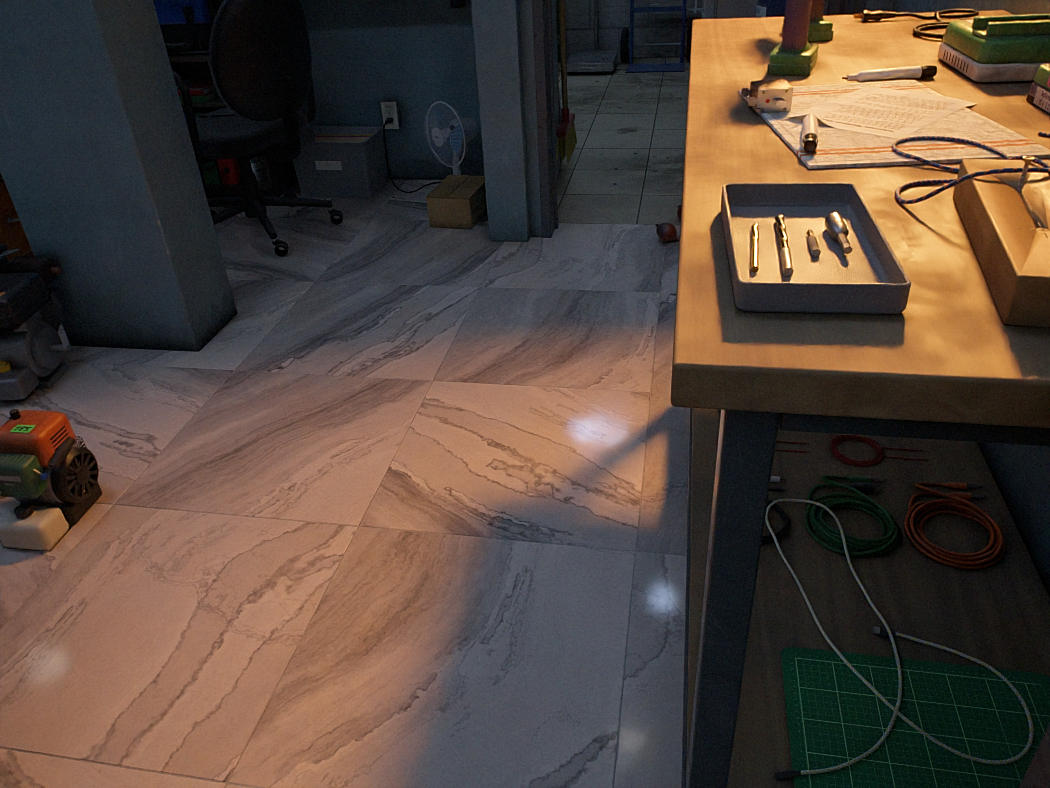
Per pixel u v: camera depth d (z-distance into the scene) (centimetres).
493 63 274.3
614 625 151.1
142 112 217.4
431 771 128.7
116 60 206.4
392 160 374.5
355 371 234.1
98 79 207.3
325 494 188.1
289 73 286.2
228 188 369.6
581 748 130.5
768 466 63.0
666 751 129.3
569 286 273.1
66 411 224.7
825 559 133.6
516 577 162.7
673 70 535.7
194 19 333.4
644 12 561.9
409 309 265.4
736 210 77.0
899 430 59.2
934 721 107.7
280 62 281.1
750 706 111.4
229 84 272.5
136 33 213.3
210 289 253.5
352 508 183.3
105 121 213.2
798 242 70.0
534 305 262.8
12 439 173.0
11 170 226.7
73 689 145.8
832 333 57.4
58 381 238.8
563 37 331.4
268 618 157.3
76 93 210.4
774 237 71.2
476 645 149.0
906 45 136.6
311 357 242.4
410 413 214.3
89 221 231.0
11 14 202.3
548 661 145.2
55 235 235.8
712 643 74.6
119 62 207.6
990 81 112.2
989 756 103.2
